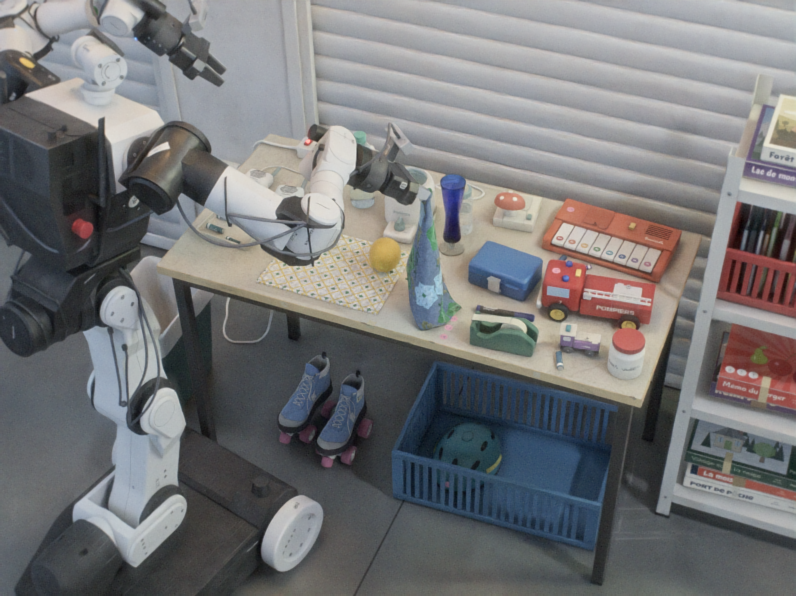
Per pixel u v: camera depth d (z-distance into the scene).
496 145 3.326
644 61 2.986
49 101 2.312
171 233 4.083
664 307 2.848
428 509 3.346
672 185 3.189
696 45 2.906
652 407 3.421
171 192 2.190
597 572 3.125
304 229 2.259
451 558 3.226
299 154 3.282
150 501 2.940
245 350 3.806
